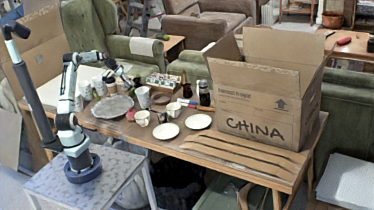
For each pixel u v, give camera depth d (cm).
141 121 183.4
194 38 372.3
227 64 146.8
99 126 192.9
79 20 318.8
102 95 221.8
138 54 329.8
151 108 201.8
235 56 176.1
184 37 371.3
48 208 249.3
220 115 168.5
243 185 203.5
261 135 160.8
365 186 160.5
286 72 133.4
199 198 207.6
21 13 323.2
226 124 169.4
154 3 490.8
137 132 183.6
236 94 156.4
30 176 257.2
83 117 202.9
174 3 389.4
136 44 324.7
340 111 182.6
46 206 251.2
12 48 134.5
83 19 322.3
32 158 270.9
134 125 189.4
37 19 232.6
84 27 323.7
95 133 267.4
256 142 162.3
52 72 254.2
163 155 281.6
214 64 150.9
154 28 535.8
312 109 158.0
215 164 157.2
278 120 151.2
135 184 225.9
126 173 163.6
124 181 159.5
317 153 203.9
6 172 288.9
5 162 253.8
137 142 180.9
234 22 384.1
